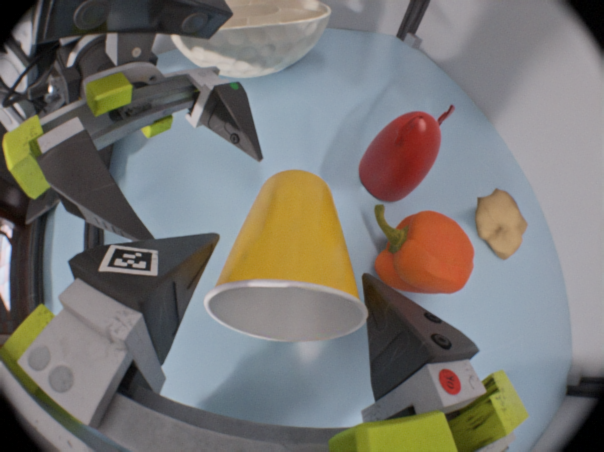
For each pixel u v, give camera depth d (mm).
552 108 174
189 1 62
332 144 243
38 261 137
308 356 161
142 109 93
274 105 259
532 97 209
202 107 123
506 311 187
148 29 64
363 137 253
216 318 95
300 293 137
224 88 114
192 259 62
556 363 149
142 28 60
